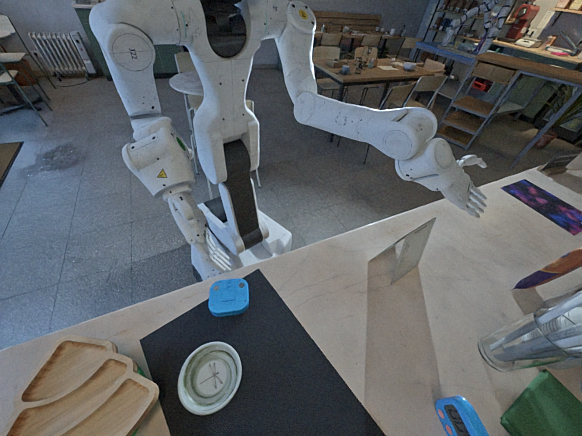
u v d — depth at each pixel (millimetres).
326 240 602
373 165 2678
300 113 672
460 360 433
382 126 501
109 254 1610
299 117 677
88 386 334
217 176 862
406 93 2319
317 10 4569
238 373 368
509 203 778
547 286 563
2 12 3060
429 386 401
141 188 2088
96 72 3828
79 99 3188
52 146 2404
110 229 1754
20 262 1515
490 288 546
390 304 497
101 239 1687
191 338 416
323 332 446
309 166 2554
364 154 2830
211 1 543
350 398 376
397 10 5231
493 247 636
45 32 3326
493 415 381
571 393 401
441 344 450
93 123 2786
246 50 640
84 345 367
